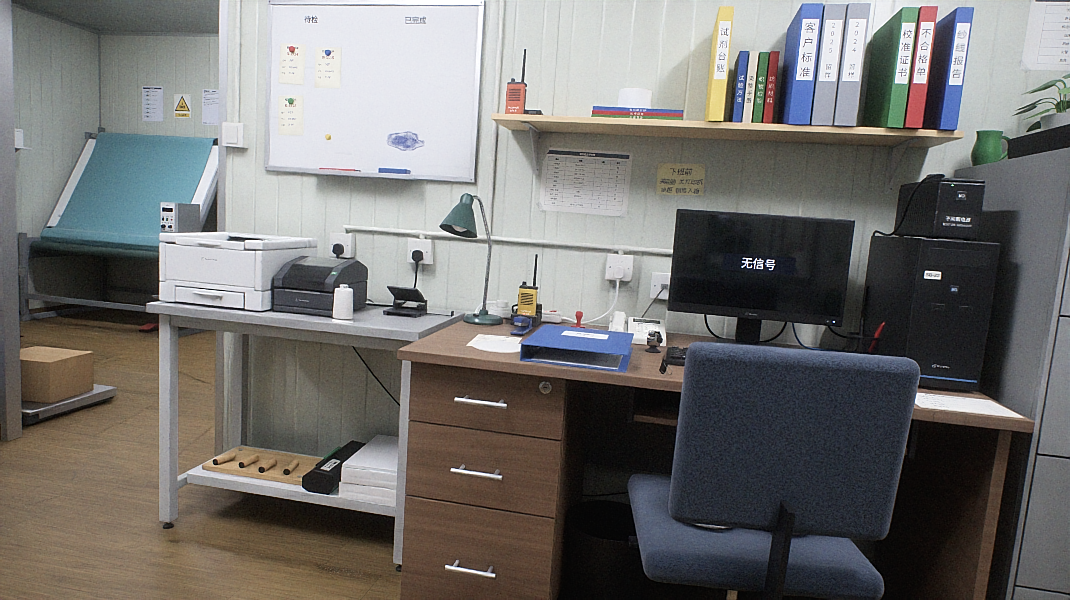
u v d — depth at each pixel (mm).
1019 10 1912
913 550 1803
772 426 1169
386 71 2305
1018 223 1583
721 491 1203
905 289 1638
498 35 2209
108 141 5657
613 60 2157
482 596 1707
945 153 1989
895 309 1695
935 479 1707
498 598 1698
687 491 1208
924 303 1578
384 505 2088
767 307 1927
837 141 1987
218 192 2498
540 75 2211
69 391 3228
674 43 2114
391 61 2298
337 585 1927
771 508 1203
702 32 2093
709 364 1153
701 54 2101
